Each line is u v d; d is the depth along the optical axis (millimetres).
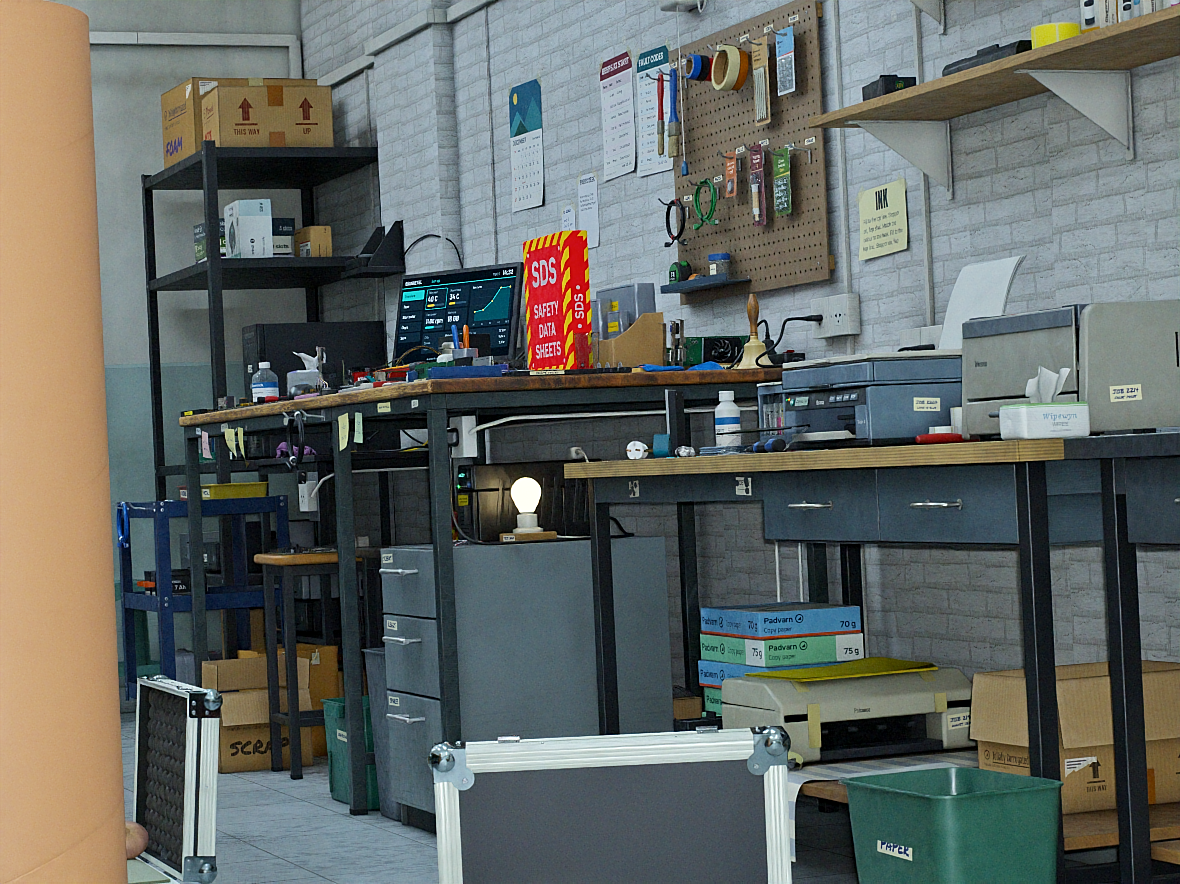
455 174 7929
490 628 5516
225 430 7005
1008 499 3851
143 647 9051
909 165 5385
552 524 5803
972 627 5225
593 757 3462
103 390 2678
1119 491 3678
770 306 6005
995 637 5145
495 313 7353
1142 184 4621
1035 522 3805
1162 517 3581
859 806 3743
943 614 5330
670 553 6583
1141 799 3691
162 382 9217
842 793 4452
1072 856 4904
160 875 4604
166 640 7585
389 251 8247
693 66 6086
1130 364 3891
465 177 7876
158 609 7605
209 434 7173
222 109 8398
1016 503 3834
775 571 6036
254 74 9362
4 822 2533
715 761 3469
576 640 5583
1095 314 3872
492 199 7668
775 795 3473
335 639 7700
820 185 5704
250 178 8926
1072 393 3896
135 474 9176
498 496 5759
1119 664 3692
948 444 3935
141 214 9206
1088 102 4614
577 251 5746
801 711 4862
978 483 3928
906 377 4610
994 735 4175
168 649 7587
